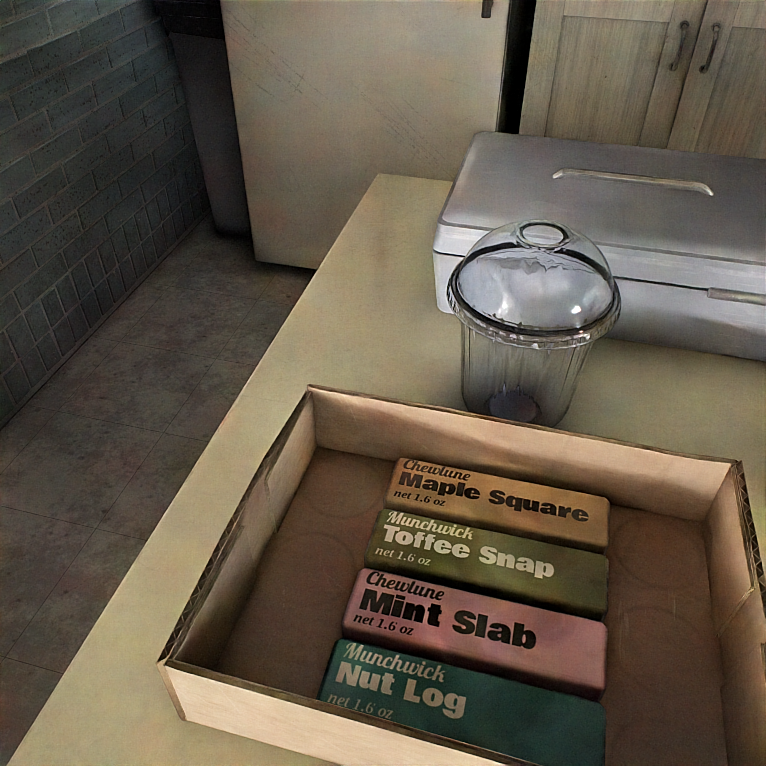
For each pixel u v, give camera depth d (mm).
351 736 277
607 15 1715
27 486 1604
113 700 326
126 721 318
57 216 1810
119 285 2133
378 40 1733
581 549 373
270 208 2130
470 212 509
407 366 512
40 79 1677
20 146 1646
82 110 1836
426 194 724
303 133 1944
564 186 541
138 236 2196
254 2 1751
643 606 359
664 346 530
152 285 2242
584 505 386
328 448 444
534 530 375
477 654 321
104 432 1737
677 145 1866
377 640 331
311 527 396
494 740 291
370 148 1921
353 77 1808
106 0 1852
